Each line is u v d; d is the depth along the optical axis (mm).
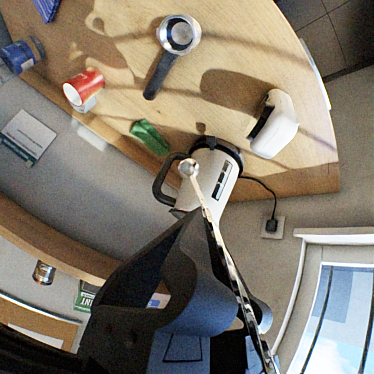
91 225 418
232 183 364
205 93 257
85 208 413
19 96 246
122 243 476
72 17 119
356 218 239
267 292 331
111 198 476
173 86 264
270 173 394
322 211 335
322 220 322
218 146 359
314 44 409
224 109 276
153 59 213
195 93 265
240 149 364
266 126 159
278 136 156
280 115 142
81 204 406
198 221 70
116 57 217
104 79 280
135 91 301
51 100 326
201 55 186
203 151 362
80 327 287
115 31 159
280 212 456
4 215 157
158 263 60
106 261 364
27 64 167
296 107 201
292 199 443
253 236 490
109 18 133
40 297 245
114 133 485
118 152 509
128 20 139
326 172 285
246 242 498
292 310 294
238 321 327
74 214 386
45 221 318
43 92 298
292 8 302
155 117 369
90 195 429
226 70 198
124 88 299
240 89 222
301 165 312
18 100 246
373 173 232
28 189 289
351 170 298
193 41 137
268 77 180
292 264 328
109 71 255
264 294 333
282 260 358
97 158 456
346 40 287
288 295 282
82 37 166
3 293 161
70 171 391
